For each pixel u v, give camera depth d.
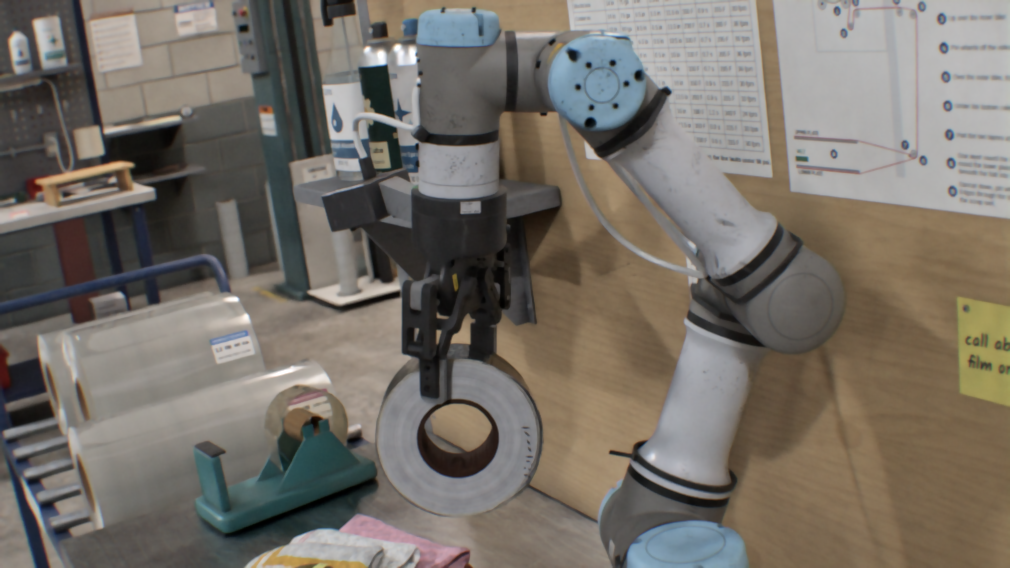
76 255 6.368
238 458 1.819
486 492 0.978
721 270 0.840
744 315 0.850
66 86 5.025
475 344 1.024
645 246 1.190
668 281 1.170
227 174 7.214
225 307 2.102
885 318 0.928
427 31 0.885
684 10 1.051
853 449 0.994
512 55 0.888
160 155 6.985
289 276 6.529
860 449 0.986
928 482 0.925
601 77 0.775
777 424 1.075
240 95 7.184
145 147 6.933
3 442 2.322
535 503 1.477
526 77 0.889
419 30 0.895
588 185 1.252
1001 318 0.826
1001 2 0.763
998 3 0.765
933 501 0.924
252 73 6.306
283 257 6.543
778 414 1.070
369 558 1.252
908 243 0.889
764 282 0.827
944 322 0.875
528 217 1.374
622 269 1.234
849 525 1.018
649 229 1.177
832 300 0.837
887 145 0.884
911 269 0.892
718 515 0.970
